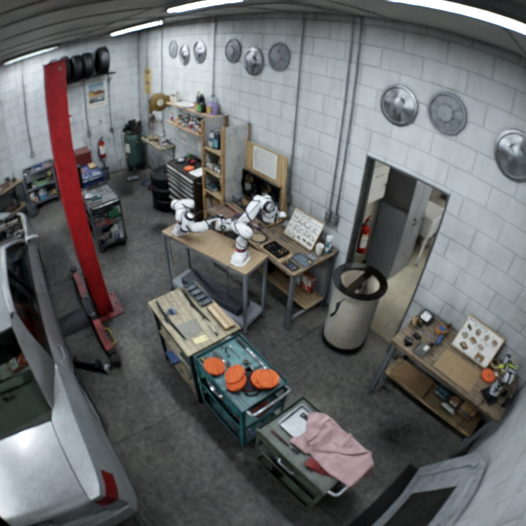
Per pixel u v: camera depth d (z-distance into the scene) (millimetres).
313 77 3137
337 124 3172
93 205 4504
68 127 2576
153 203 6063
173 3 1858
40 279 3162
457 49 1906
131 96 6634
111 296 4201
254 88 3870
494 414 2094
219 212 4320
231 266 3438
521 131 1782
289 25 3037
